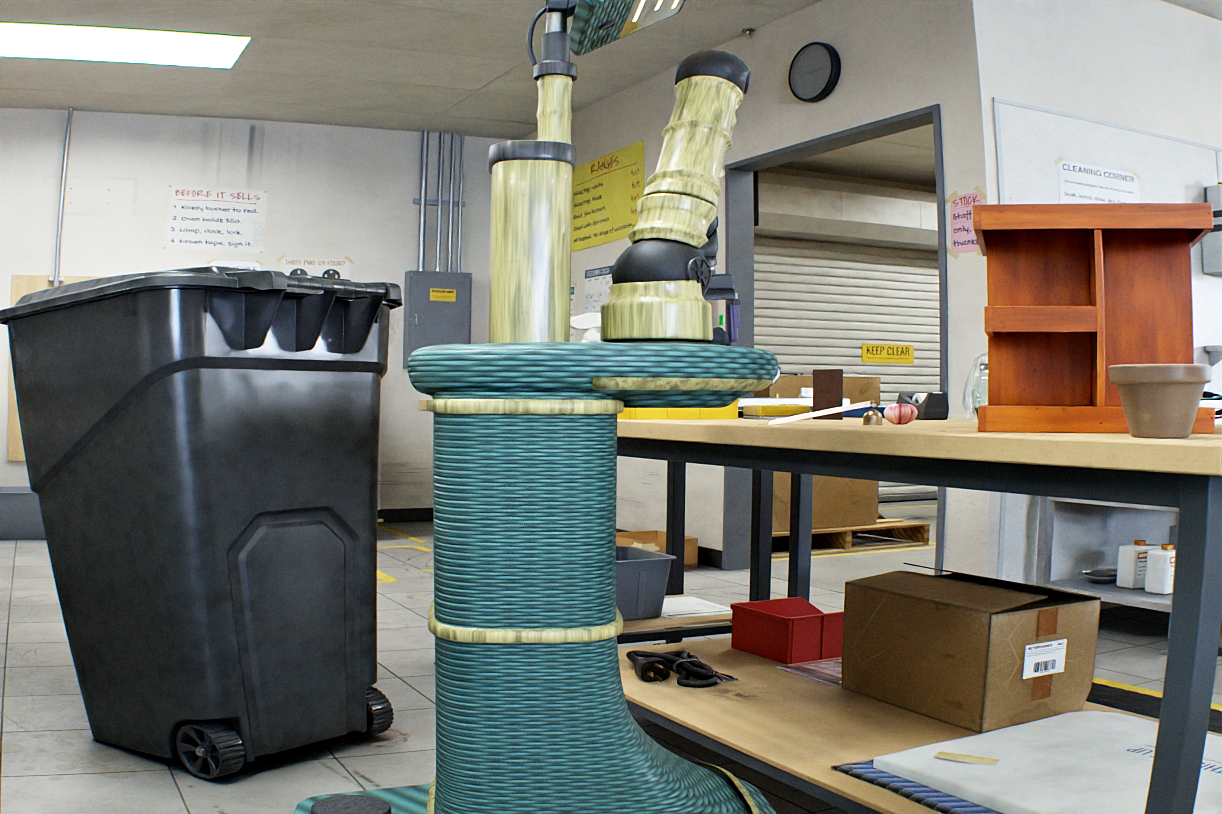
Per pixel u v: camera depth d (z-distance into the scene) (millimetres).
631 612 3039
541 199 1380
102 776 2073
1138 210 1395
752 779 2191
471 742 1307
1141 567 3466
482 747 1305
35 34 4671
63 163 5994
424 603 4180
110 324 2111
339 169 6736
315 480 2319
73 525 2250
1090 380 1551
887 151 7367
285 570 2243
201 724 2117
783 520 5514
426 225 6963
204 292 2090
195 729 2127
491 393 1309
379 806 1428
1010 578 3729
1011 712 1944
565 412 1310
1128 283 1534
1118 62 3995
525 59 5385
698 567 5150
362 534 2418
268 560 2210
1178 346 1511
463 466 1312
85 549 2233
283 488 2250
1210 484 1123
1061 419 1432
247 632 2167
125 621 2178
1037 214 1438
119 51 5031
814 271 8051
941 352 3878
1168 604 3187
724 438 1862
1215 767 1562
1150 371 1197
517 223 1377
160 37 4855
